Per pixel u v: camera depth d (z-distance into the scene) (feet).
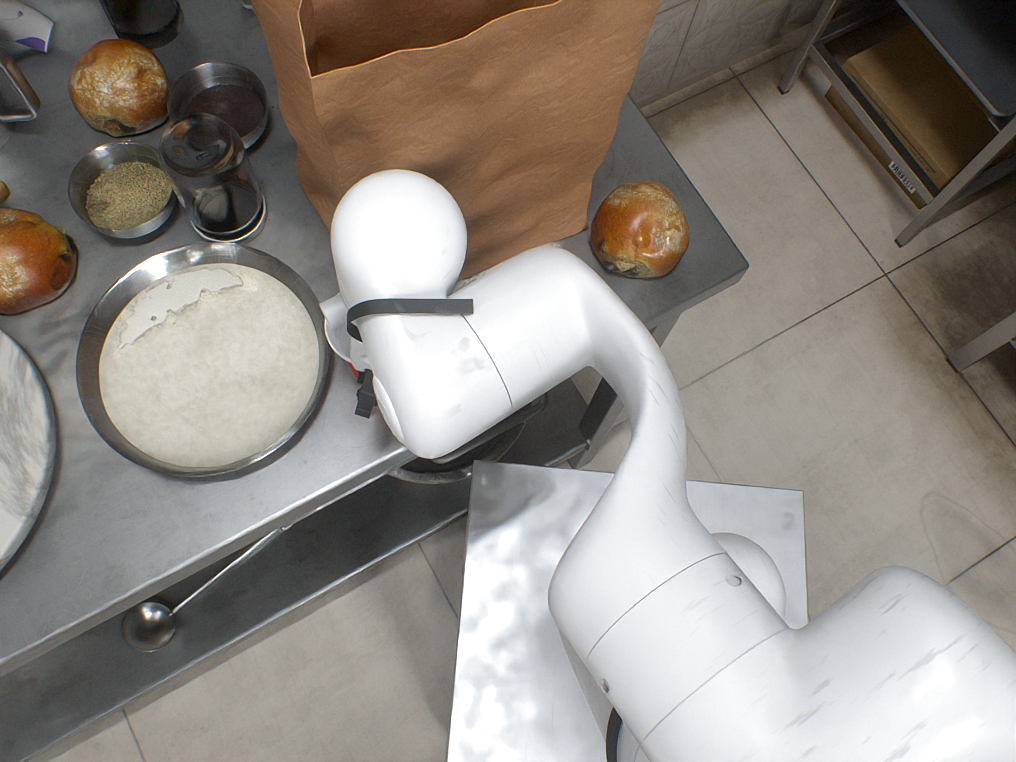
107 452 2.577
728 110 6.665
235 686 5.077
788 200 6.434
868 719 1.030
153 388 2.618
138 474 2.562
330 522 4.775
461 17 2.443
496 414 1.519
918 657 1.031
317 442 2.631
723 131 6.598
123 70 2.791
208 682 5.074
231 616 4.578
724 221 6.338
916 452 5.846
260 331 2.696
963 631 1.043
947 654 1.023
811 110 6.718
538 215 2.712
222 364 2.660
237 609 4.591
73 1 3.100
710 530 3.140
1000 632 5.485
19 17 2.888
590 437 4.918
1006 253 6.411
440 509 4.839
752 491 3.199
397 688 5.134
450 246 1.485
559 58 1.989
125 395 2.589
